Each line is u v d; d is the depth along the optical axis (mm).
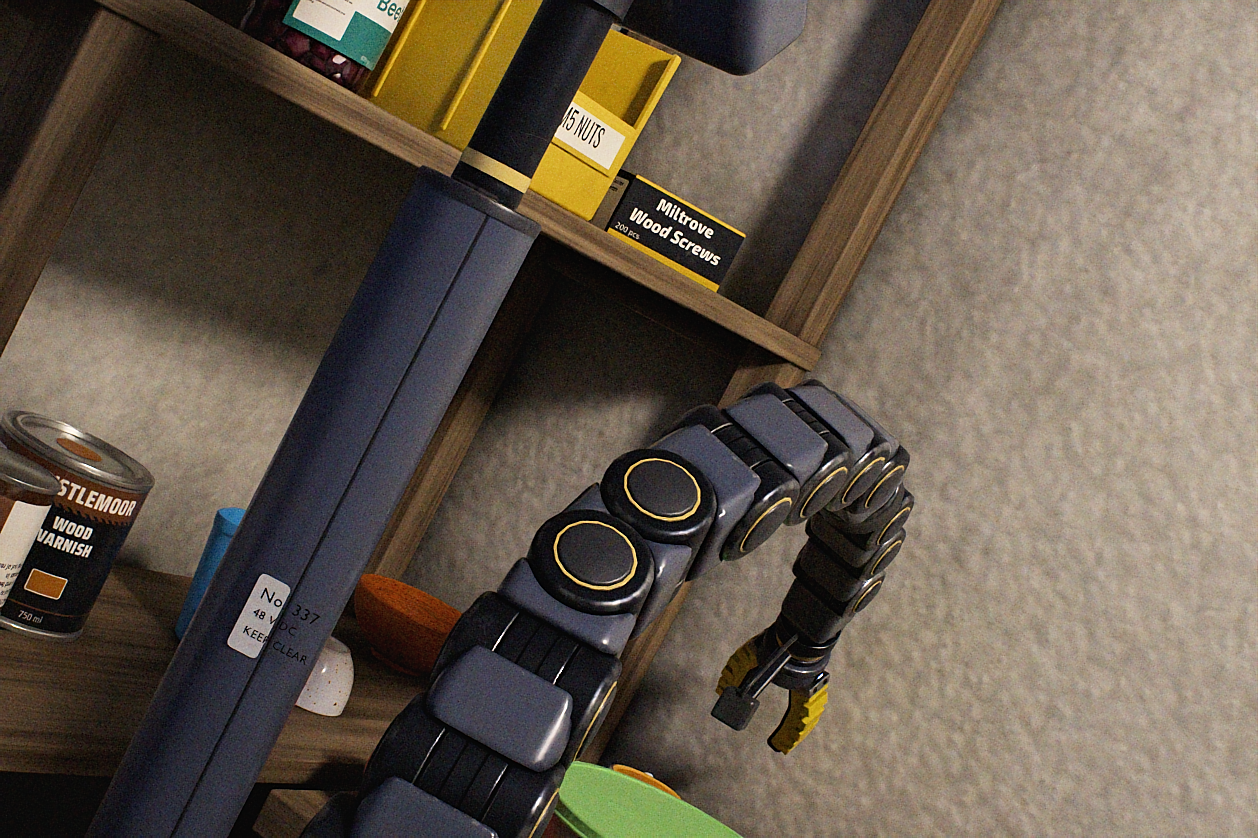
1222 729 1287
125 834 698
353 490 689
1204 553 1319
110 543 1161
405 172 1483
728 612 1499
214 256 1362
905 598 1426
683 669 1508
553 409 1623
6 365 1254
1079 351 1397
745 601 1493
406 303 683
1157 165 1395
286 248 1417
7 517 1046
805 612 1262
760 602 1487
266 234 1393
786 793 1442
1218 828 1274
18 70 836
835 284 1465
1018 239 1439
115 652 1199
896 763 1402
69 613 1158
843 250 1456
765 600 1485
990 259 1448
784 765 1447
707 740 1485
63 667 1122
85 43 818
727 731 1478
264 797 1636
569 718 767
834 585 1220
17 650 1108
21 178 823
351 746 1261
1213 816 1277
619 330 1605
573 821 1077
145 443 1391
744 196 1570
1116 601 1344
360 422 686
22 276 848
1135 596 1338
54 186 840
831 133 1541
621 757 1520
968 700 1384
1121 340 1382
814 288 1461
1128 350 1378
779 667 1266
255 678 694
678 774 1491
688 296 1297
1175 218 1380
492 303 697
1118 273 1393
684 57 1629
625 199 1346
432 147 1023
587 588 803
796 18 739
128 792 700
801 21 743
